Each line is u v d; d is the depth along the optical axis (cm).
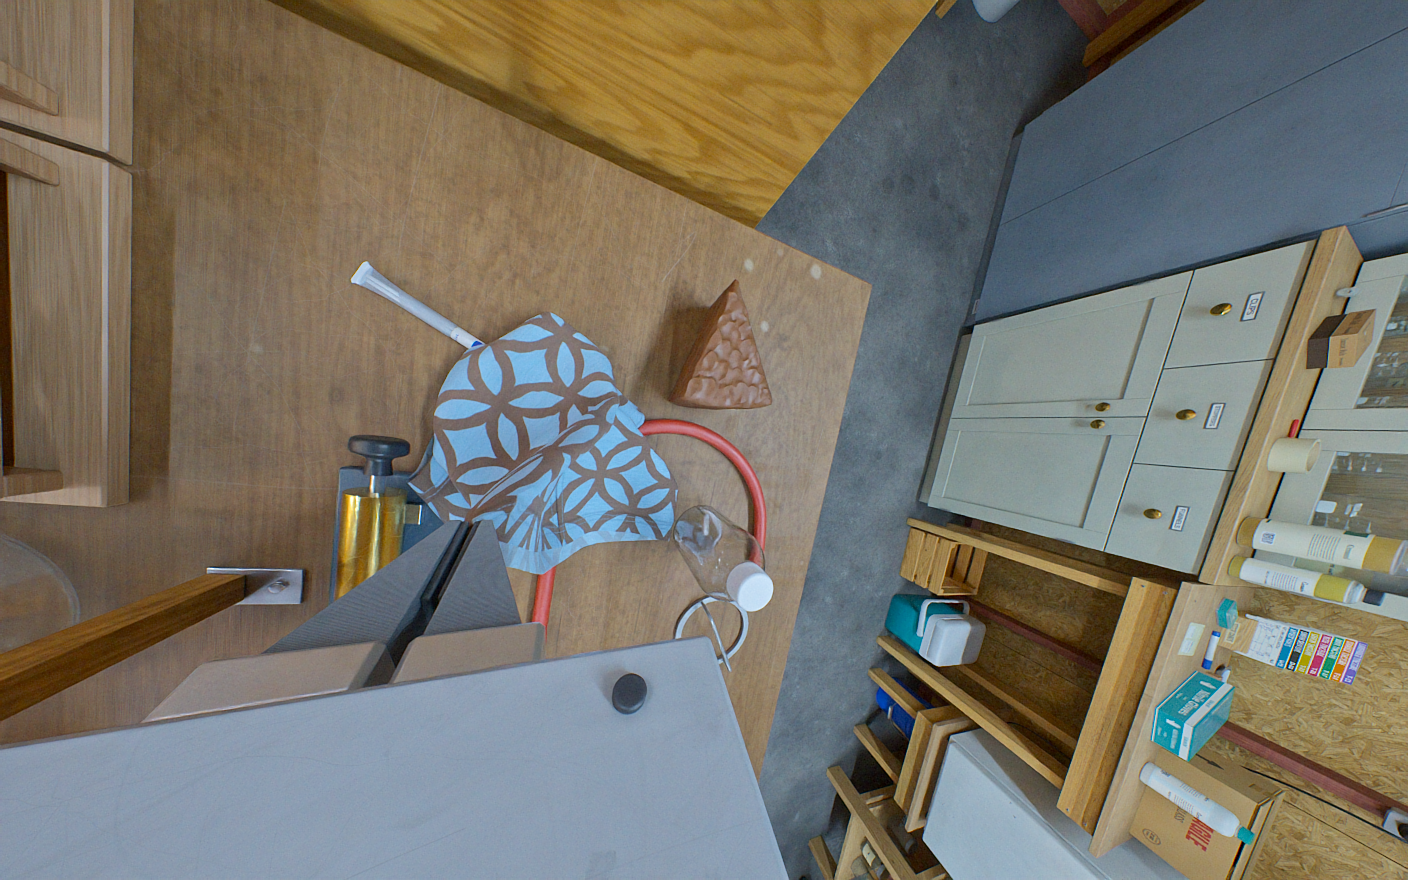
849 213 131.1
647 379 30.2
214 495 21.9
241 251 20.5
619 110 24.3
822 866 173.7
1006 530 174.6
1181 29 107.0
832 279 35.0
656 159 28.0
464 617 7.6
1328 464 83.0
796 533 38.8
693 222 29.3
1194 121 101.7
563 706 5.2
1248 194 90.9
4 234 16.9
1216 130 97.5
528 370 24.3
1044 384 125.0
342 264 22.2
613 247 27.5
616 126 25.6
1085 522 109.0
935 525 158.1
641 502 31.1
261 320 21.3
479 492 24.6
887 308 144.8
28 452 18.3
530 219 25.3
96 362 18.6
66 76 16.8
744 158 26.3
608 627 32.7
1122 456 103.5
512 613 8.0
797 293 33.9
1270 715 103.3
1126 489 101.8
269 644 24.0
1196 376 92.7
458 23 20.6
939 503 155.1
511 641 7.0
